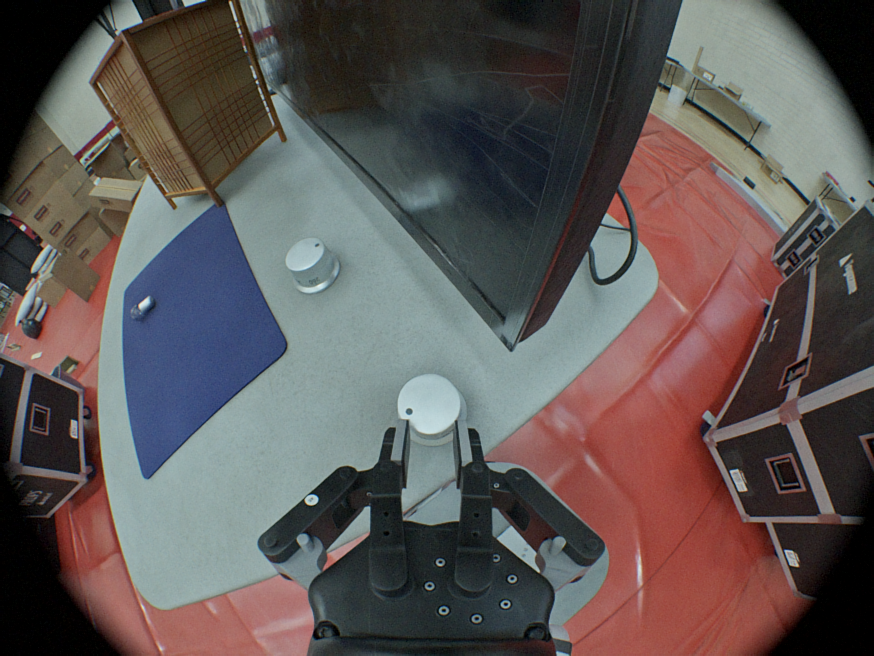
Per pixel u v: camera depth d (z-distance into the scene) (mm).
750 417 502
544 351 232
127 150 1705
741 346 967
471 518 92
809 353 371
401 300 259
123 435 187
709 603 434
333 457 197
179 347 239
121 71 110
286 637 503
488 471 122
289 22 125
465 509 96
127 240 370
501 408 212
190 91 206
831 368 248
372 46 78
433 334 243
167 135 226
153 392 213
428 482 189
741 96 2127
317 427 208
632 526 695
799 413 308
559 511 97
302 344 241
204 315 257
